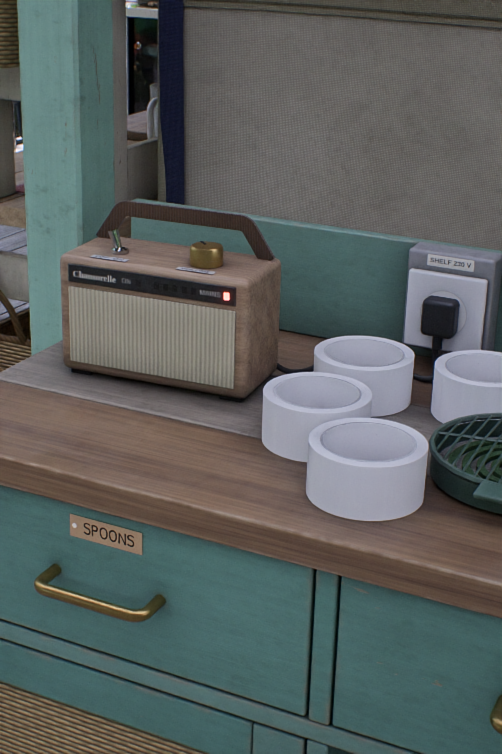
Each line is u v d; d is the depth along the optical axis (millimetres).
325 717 1032
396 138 1551
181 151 1690
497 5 1437
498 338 1304
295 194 1648
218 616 1048
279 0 1568
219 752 1099
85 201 1560
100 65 1533
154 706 1116
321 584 989
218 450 1110
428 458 1106
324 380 1154
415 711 989
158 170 1714
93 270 1218
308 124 1608
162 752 1139
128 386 1249
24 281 1849
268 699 1053
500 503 968
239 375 1197
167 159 1702
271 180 1660
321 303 1385
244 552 1013
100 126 1559
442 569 923
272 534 982
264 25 1590
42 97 1523
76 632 1130
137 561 1068
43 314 1633
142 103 5678
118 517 1062
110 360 1246
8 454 1091
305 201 1644
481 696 956
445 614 946
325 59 1570
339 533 971
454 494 1024
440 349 1270
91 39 1504
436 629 954
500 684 944
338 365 1183
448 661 959
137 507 1035
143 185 1807
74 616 1124
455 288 1259
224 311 1177
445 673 964
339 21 1545
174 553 1047
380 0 1504
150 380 1239
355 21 1534
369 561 949
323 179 1620
